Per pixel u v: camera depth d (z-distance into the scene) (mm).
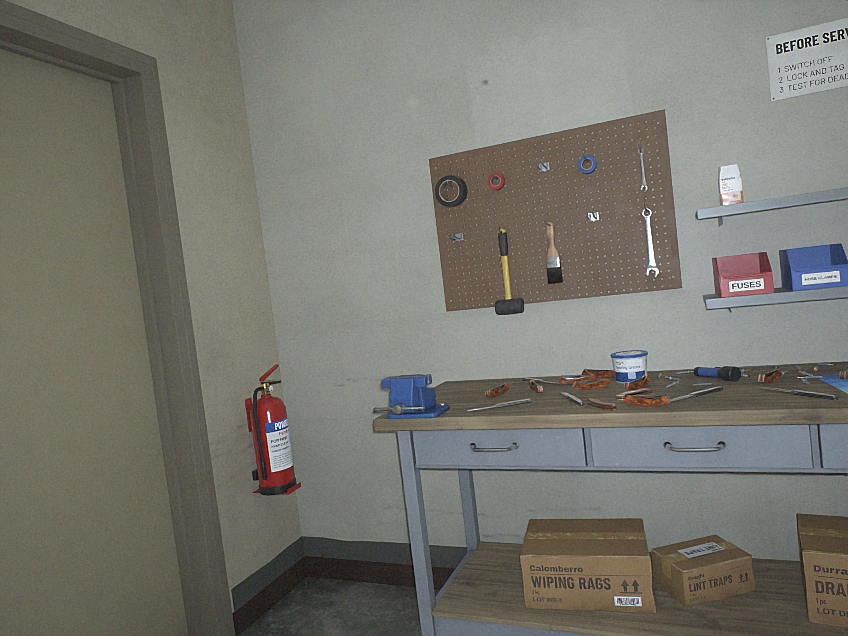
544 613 1796
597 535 1896
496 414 1700
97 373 2012
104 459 2007
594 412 1588
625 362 1912
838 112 1822
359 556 2637
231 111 2567
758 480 1997
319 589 2622
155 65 2185
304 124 2550
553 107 2146
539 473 2287
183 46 2341
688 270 2022
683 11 1959
